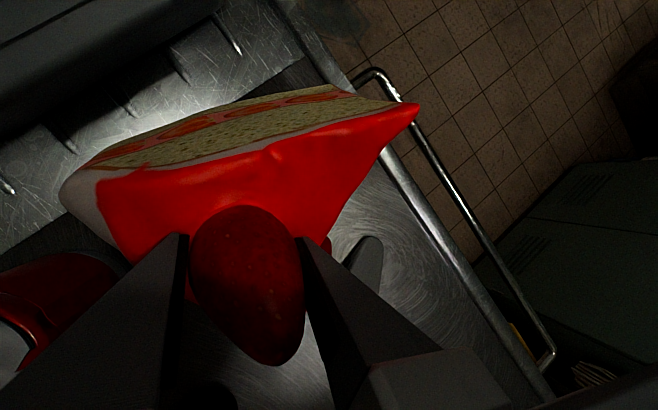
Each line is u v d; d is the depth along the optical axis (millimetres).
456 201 388
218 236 59
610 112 1726
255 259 55
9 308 153
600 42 1684
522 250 1325
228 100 290
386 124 82
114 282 236
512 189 1533
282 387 312
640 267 957
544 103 1576
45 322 165
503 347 398
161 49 270
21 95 154
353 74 1260
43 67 151
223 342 293
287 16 293
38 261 210
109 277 234
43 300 171
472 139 1449
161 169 66
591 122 1683
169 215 65
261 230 61
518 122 1529
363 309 59
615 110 1738
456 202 389
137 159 77
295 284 55
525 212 1564
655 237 1008
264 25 297
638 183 1242
